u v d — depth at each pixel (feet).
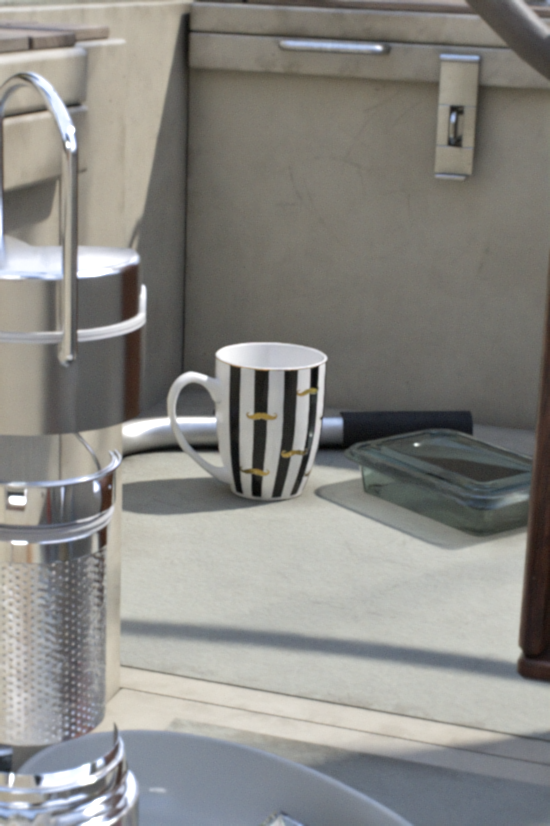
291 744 3.332
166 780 3.001
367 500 4.837
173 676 3.632
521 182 5.435
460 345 5.636
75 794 1.751
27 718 1.734
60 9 4.740
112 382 1.642
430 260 5.597
